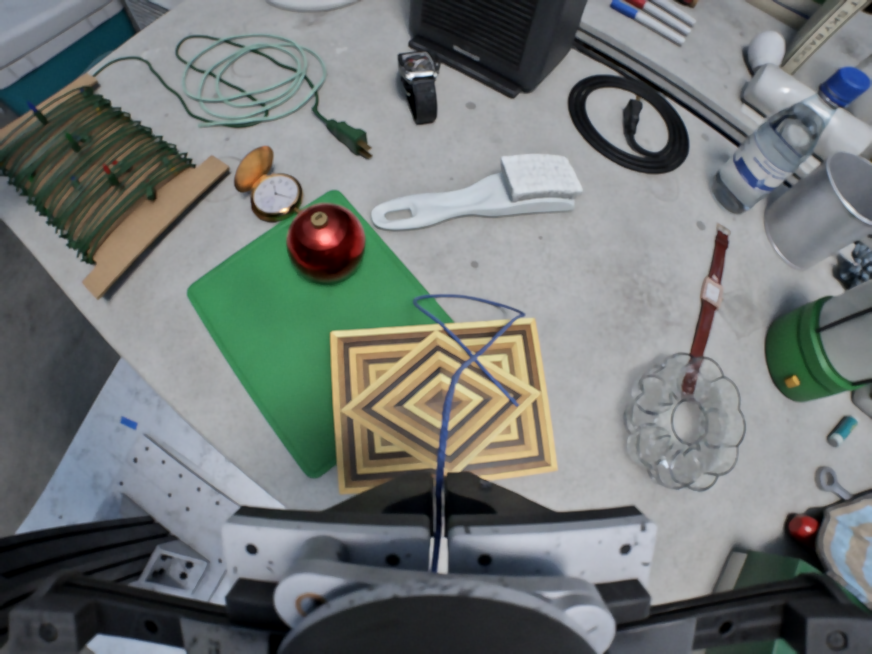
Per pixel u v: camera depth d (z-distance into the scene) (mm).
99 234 388
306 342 396
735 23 653
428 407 313
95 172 416
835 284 471
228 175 450
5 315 1098
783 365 397
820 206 392
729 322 437
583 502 368
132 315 392
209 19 541
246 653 65
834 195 372
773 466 387
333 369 315
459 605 52
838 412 412
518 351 331
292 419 373
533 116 505
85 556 351
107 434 595
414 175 463
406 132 482
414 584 57
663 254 456
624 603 73
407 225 431
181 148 459
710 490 376
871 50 673
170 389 373
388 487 137
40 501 547
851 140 488
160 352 383
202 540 553
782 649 252
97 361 1085
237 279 410
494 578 67
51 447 992
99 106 445
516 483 371
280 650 55
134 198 390
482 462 304
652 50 582
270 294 408
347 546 81
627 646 66
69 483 563
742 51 622
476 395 318
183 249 418
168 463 584
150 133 446
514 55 466
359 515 90
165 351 384
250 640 69
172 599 77
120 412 609
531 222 455
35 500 941
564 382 403
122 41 1237
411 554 81
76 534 384
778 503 374
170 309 397
